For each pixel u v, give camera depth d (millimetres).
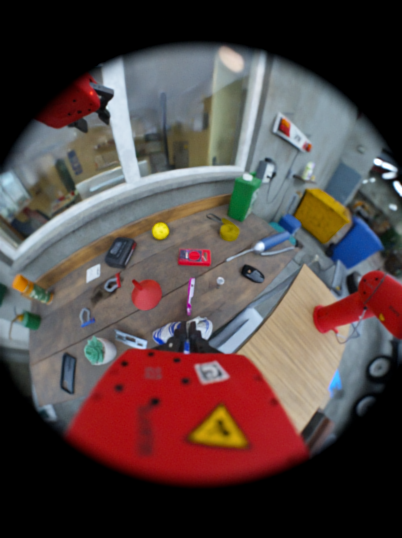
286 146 623
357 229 1043
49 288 356
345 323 209
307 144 626
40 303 301
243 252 498
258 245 497
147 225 567
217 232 609
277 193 1095
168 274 458
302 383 206
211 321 368
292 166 887
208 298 412
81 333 288
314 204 1633
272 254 527
